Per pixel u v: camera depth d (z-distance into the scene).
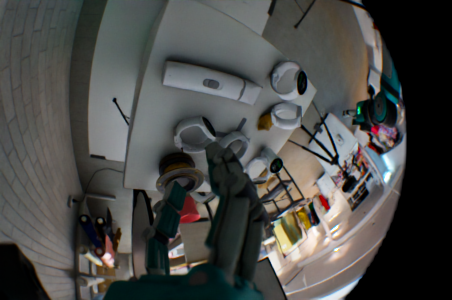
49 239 0.593
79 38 0.695
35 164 0.558
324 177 3.347
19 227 0.315
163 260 0.079
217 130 0.299
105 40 0.757
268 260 0.663
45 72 0.513
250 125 0.306
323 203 6.233
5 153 0.300
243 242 0.060
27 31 0.243
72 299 0.513
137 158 0.311
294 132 1.649
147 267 0.068
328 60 0.969
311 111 1.461
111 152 1.345
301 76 0.170
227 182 0.070
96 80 0.916
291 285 2.980
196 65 0.200
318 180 3.772
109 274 2.935
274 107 0.276
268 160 0.348
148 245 0.086
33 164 0.537
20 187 0.397
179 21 0.164
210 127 0.267
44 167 0.669
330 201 8.462
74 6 0.473
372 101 0.092
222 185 0.072
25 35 0.244
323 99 1.360
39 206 0.562
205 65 0.212
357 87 1.292
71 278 0.720
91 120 1.102
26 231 0.363
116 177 1.580
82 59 0.795
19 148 0.404
